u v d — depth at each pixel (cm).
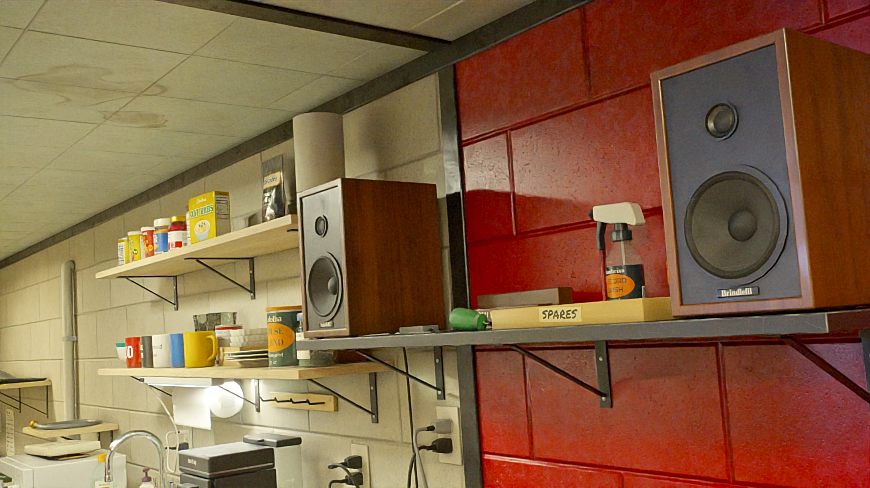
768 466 115.3
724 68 90.9
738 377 119.0
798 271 84.1
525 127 153.6
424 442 176.9
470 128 165.9
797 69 85.5
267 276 234.7
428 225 163.4
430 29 162.2
